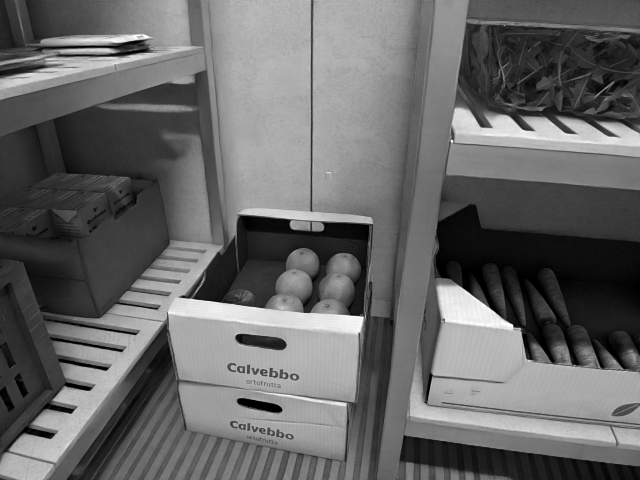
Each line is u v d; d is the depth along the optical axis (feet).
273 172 3.296
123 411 2.723
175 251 3.341
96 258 2.516
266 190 3.376
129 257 2.858
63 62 2.016
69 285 2.505
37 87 1.506
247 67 2.971
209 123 3.001
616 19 2.436
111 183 3.081
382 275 3.534
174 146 3.348
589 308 2.715
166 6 2.878
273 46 2.876
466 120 1.547
